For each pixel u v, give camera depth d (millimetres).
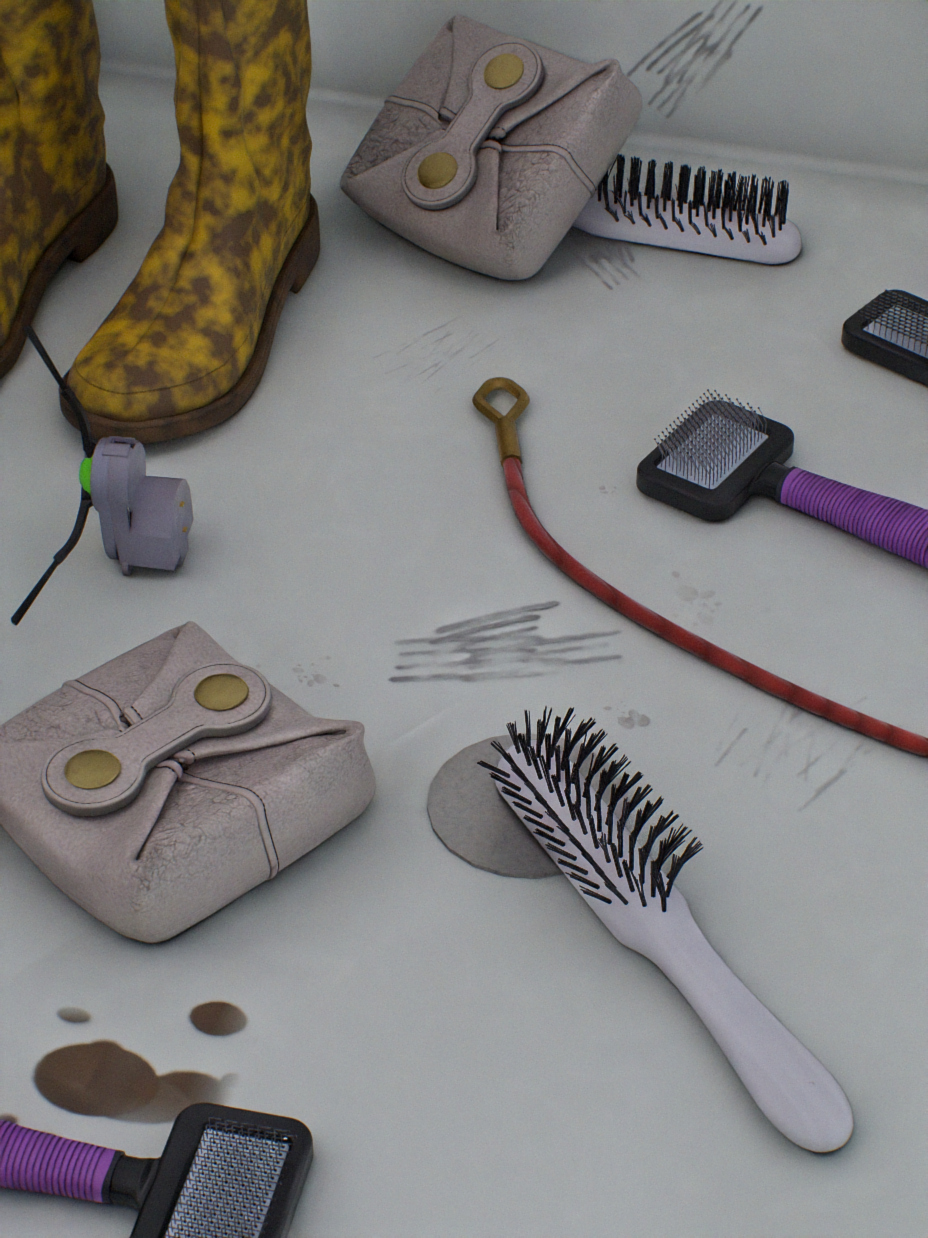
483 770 1053
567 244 1350
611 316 1300
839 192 1388
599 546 1164
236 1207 880
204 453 1215
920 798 1043
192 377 1211
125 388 1196
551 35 1403
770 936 987
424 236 1319
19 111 1258
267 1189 875
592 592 1134
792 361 1271
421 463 1209
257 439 1223
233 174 1232
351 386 1255
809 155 1407
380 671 1101
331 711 1082
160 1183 885
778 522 1176
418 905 999
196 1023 953
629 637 1117
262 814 981
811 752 1063
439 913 996
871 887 1007
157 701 1031
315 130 1437
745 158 1414
